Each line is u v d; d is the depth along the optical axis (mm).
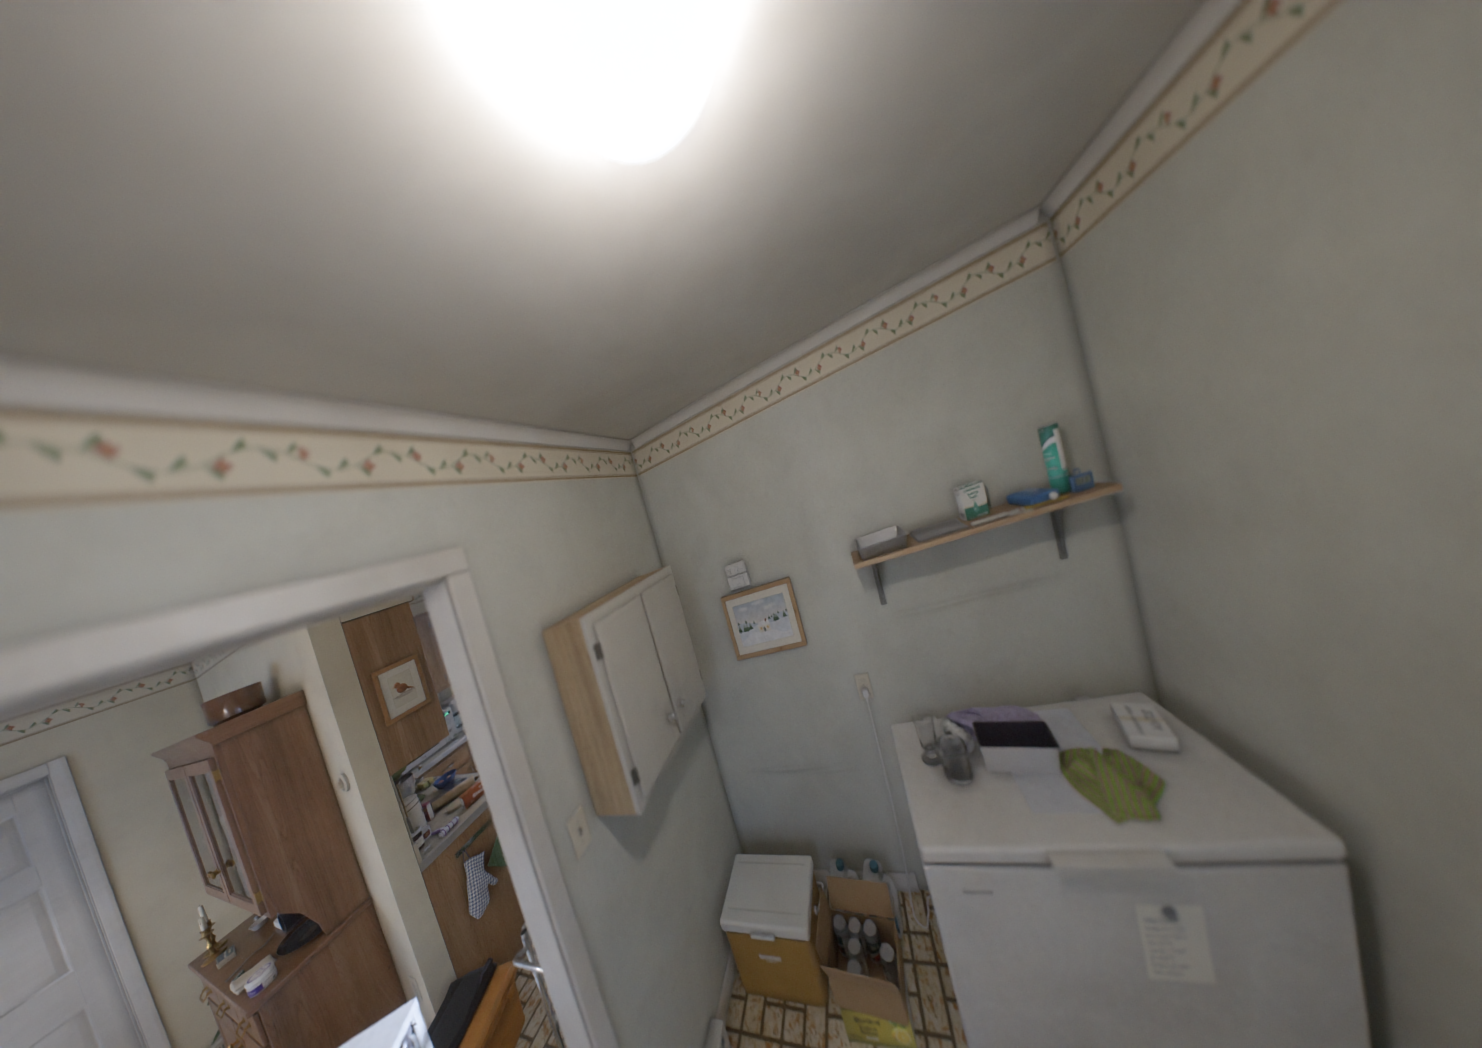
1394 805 656
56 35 248
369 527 775
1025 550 1326
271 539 632
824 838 1802
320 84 334
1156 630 1170
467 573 940
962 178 870
